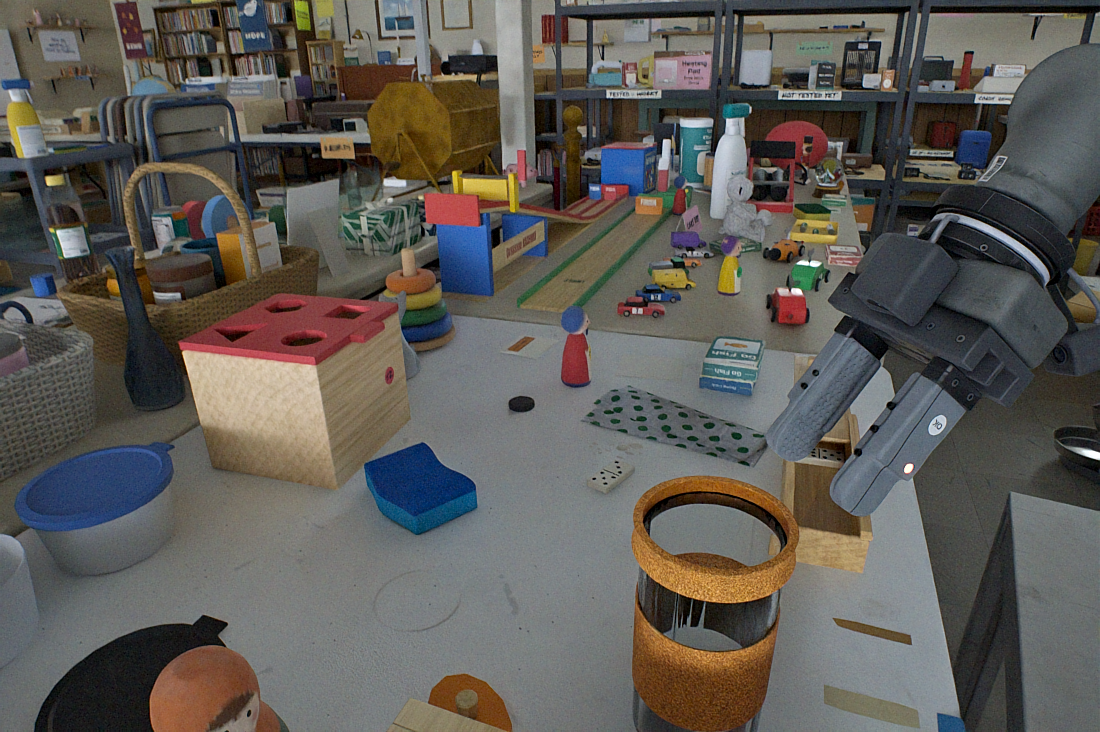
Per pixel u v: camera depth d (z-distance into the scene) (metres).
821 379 0.368
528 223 1.385
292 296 0.750
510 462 0.691
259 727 0.318
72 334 0.751
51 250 2.369
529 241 1.307
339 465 0.646
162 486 0.553
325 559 0.557
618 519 0.602
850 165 3.777
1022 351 0.306
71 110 7.243
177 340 0.863
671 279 1.191
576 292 1.175
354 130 4.127
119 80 7.722
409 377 0.871
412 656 0.464
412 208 1.502
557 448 0.714
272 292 0.979
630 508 0.616
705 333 1.007
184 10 7.185
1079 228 3.183
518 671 0.451
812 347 0.952
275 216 1.596
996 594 0.754
